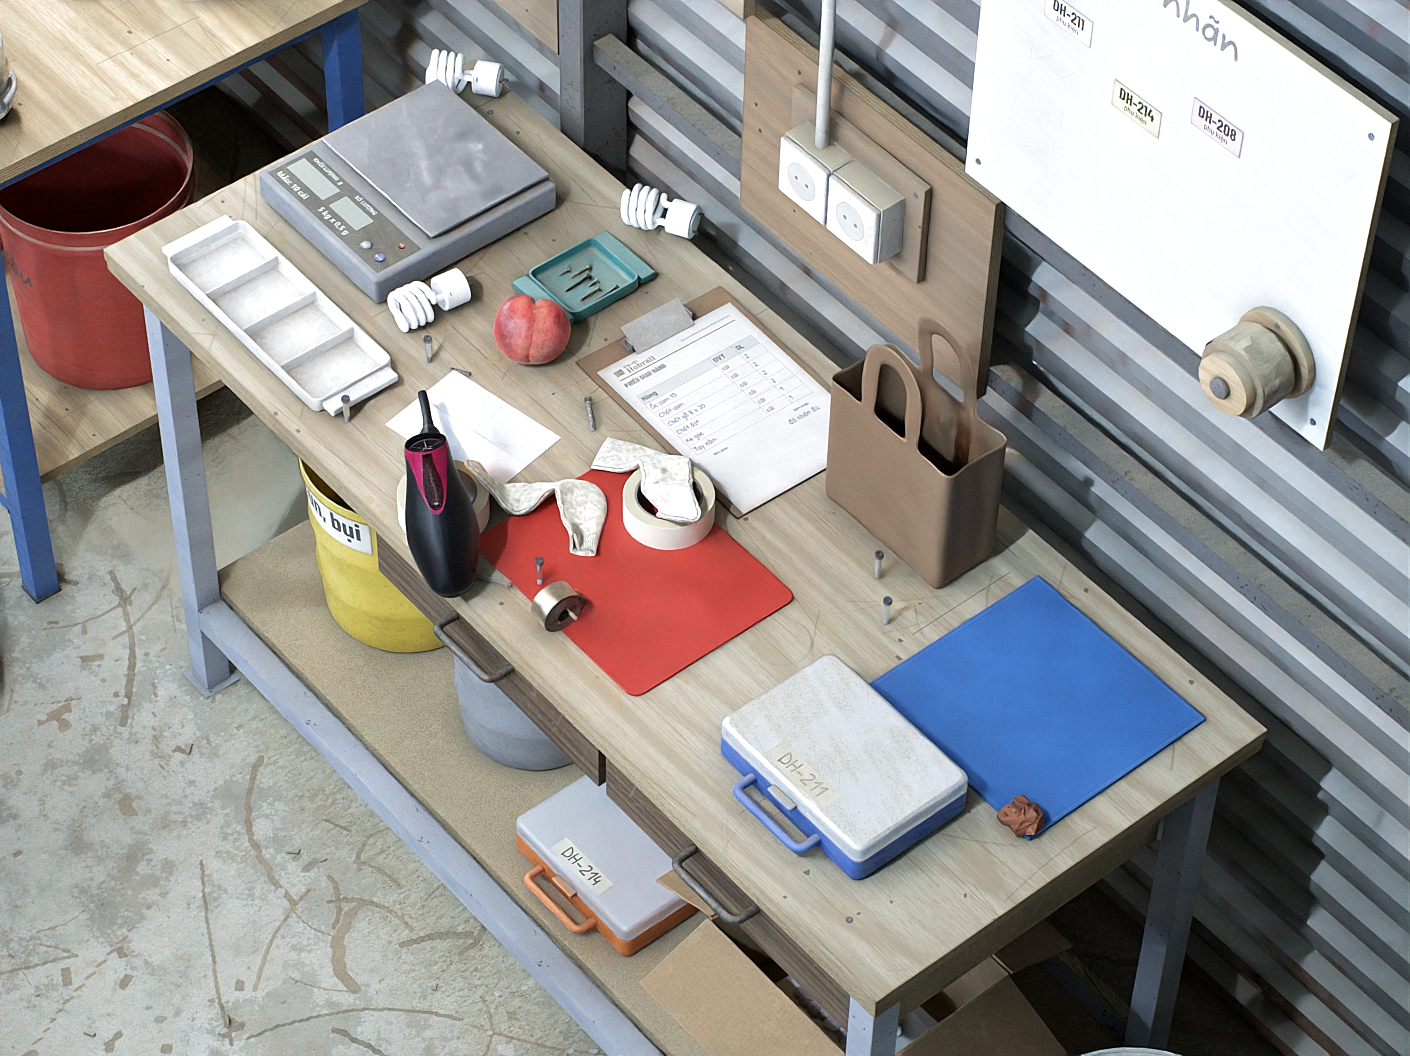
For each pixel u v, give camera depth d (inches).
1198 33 144.18
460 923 196.95
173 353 187.79
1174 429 166.46
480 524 170.61
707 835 159.27
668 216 183.47
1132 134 150.88
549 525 171.26
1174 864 170.43
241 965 194.90
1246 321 149.00
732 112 185.01
